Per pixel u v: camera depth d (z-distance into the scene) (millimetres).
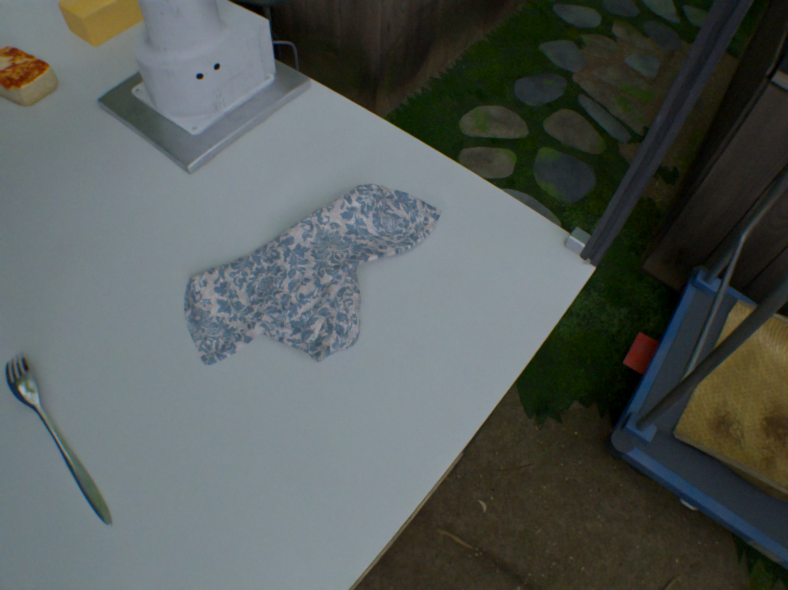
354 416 454
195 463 428
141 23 721
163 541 395
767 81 984
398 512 417
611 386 1430
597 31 2264
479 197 576
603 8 2374
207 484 420
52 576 374
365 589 1166
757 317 710
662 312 1549
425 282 521
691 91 344
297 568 392
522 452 1338
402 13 1603
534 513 1262
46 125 613
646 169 416
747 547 1216
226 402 455
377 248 513
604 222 488
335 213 523
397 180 582
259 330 470
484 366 481
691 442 1088
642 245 1674
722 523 1072
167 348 476
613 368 1457
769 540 1034
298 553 398
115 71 665
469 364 482
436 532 1236
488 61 2085
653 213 1741
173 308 496
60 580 374
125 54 683
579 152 1860
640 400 1193
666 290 1593
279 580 387
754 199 1180
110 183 568
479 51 2122
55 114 623
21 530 389
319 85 655
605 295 1566
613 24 2307
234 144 601
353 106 638
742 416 1171
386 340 490
